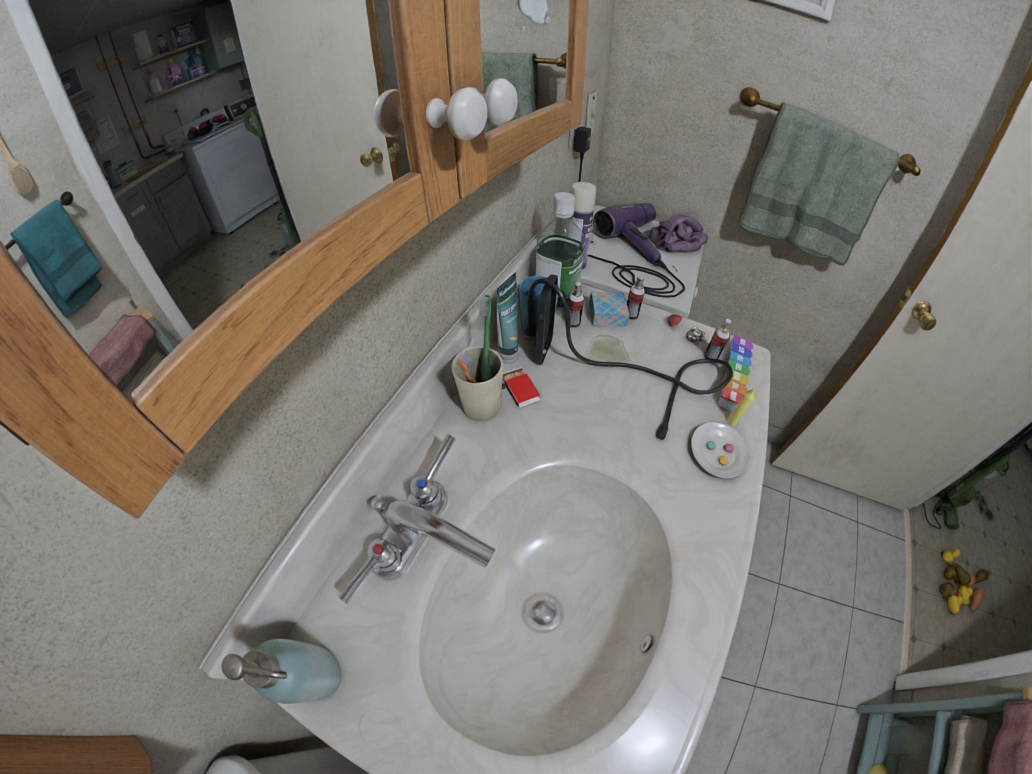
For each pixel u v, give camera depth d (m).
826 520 1.272
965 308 0.618
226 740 0.345
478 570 0.576
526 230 0.758
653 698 0.369
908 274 0.763
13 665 0.101
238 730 0.370
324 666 0.350
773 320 1.142
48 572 0.141
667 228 0.989
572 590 0.591
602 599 0.572
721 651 0.396
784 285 1.037
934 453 0.962
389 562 0.446
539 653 0.528
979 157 0.433
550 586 0.596
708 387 0.663
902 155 0.574
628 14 0.682
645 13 0.663
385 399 0.526
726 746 0.818
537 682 0.494
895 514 1.241
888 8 0.355
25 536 0.125
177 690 0.265
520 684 0.491
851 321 0.976
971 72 0.325
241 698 0.373
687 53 0.701
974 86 0.340
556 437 0.605
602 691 0.440
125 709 0.196
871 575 1.097
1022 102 0.245
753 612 1.092
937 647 0.834
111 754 0.154
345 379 0.434
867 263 0.828
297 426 0.383
